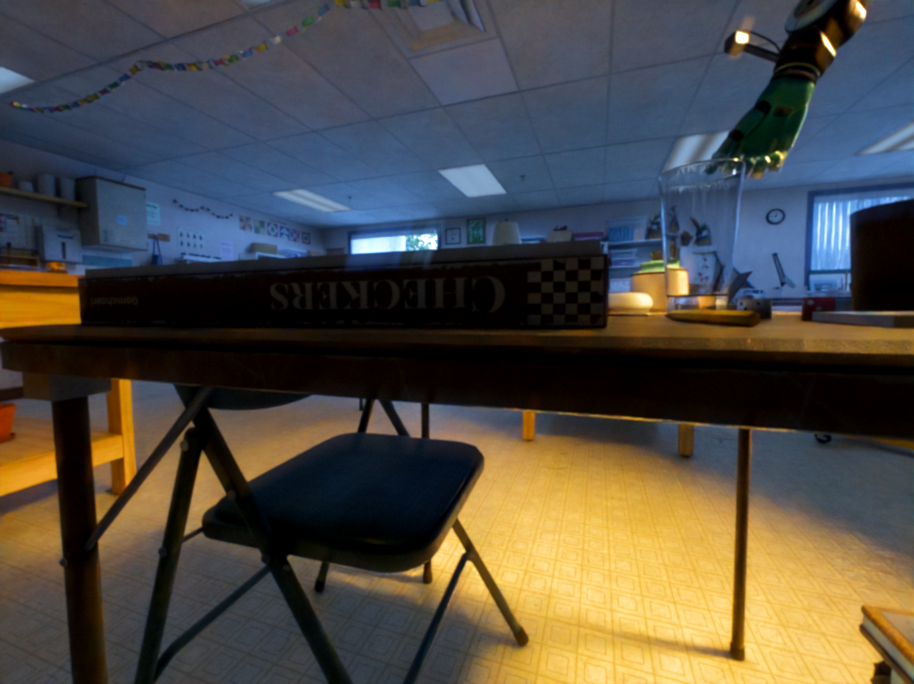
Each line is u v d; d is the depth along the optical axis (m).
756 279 5.298
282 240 6.600
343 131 3.404
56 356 0.263
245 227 5.902
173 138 3.510
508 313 0.197
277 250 6.500
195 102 2.907
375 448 0.746
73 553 0.322
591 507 1.395
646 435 2.172
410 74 2.587
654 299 0.716
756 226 5.262
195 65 2.186
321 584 0.983
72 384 0.310
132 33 2.182
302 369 0.195
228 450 0.496
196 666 0.785
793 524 1.275
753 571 1.051
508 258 0.196
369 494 0.561
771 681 0.742
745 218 5.297
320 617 0.907
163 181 4.665
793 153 3.984
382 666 0.781
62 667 0.785
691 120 3.261
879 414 0.122
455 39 2.243
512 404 0.161
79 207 3.935
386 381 0.180
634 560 1.101
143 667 0.511
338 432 2.275
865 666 0.771
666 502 1.426
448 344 0.167
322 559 0.482
